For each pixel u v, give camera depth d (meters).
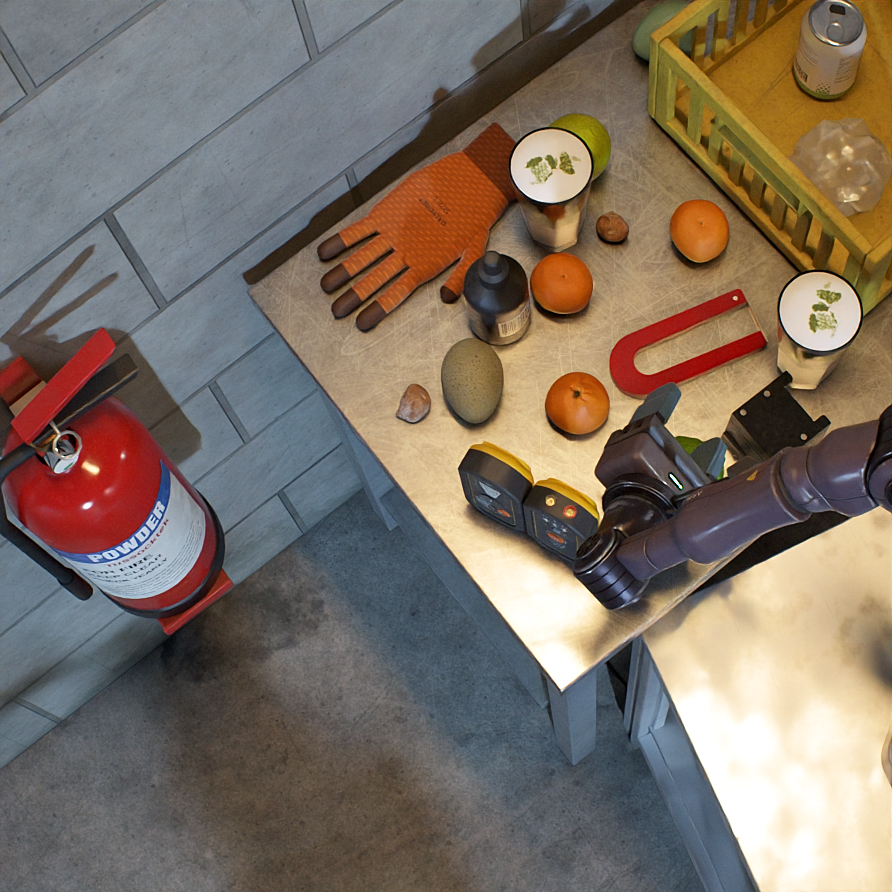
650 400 1.554
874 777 1.691
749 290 1.729
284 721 2.518
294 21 1.467
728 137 1.655
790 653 1.733
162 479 1.671
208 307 1.797
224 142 1.554
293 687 2.531
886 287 1.685
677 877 2.411
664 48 1.623
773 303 1.724
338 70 1.584
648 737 2.331
